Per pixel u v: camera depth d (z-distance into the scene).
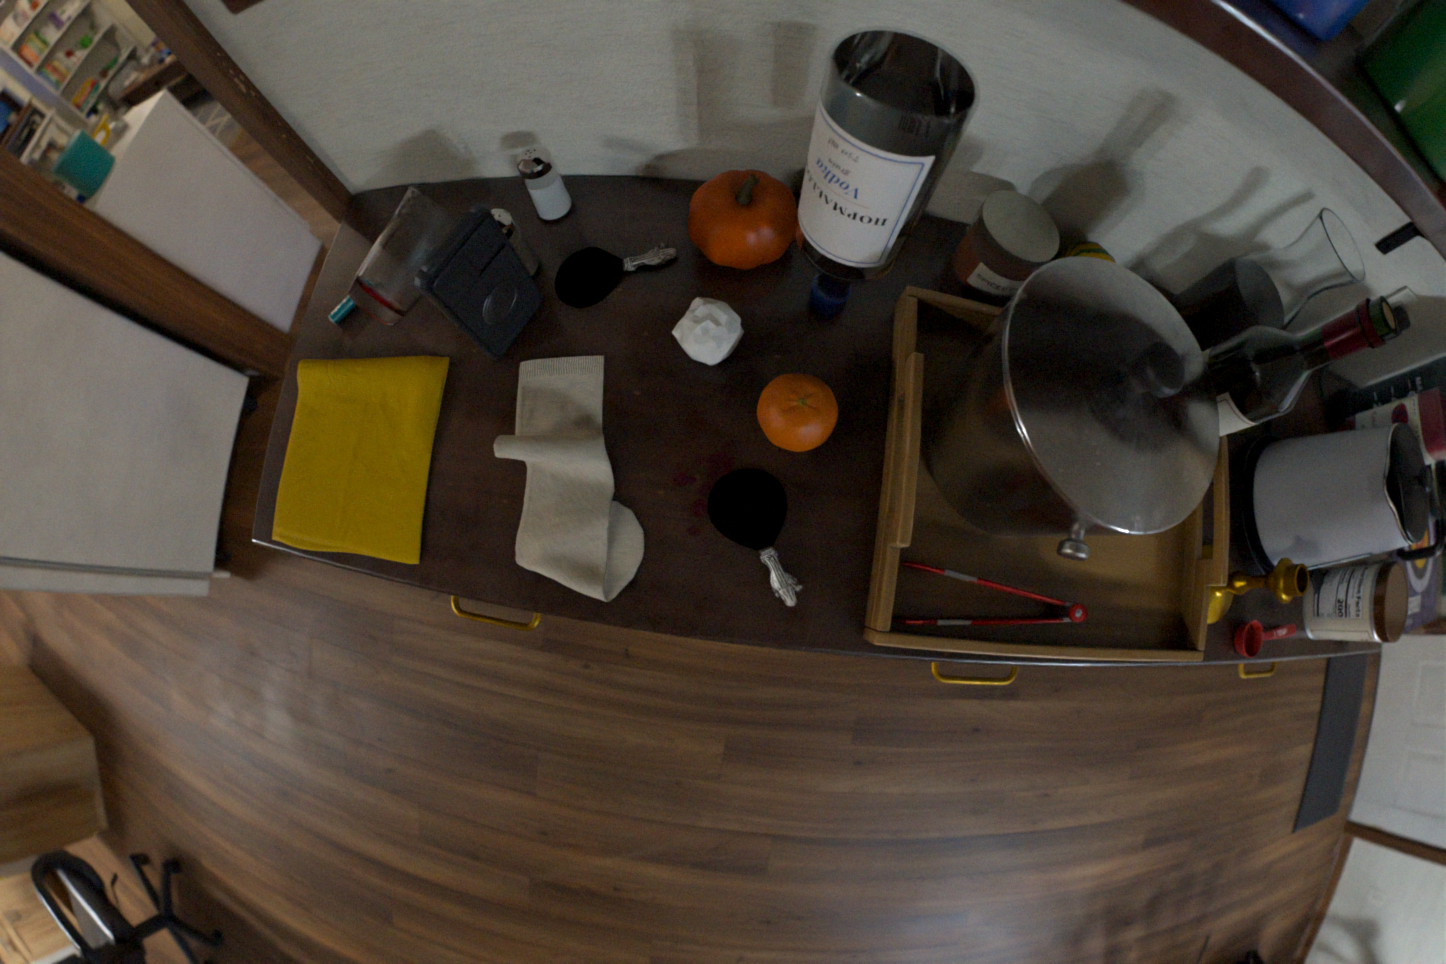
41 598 1.177
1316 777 1.163
